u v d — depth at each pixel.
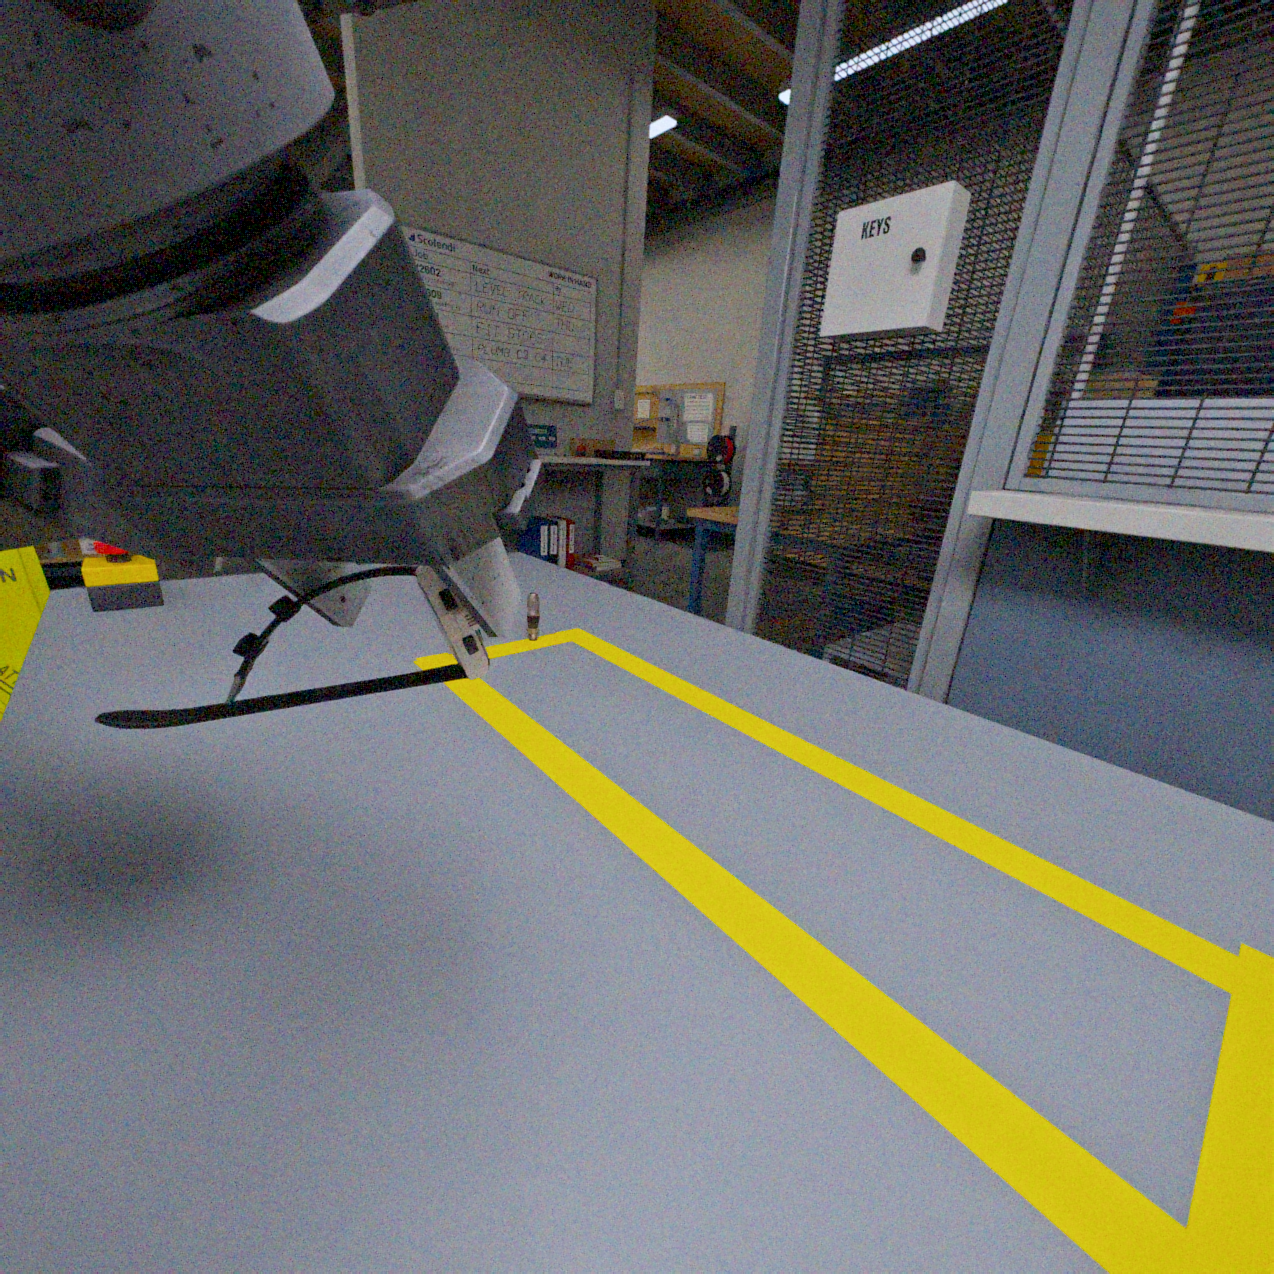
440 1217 0.178
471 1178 0.188
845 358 4.691
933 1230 0.183
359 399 0.113
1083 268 0.826
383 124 2.575
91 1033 0.224
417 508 0.128
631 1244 0.175
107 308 0.094
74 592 0.754
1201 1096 0.228
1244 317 0.920
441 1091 0.212
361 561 0.148
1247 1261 0.180
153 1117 0.199
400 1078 0.216
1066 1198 0.193
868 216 0.976
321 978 0.253
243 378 0.107
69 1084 0.207
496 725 0.481
